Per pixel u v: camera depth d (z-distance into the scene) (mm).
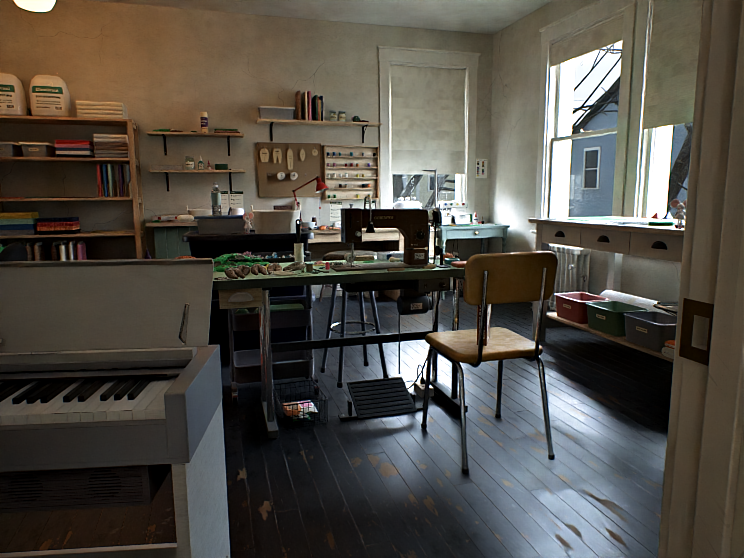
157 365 1195
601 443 2361
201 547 1130
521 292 2097
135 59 4961
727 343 484
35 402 1058
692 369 535
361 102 5607
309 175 5541
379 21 5437
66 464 998
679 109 3625
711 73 498
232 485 2043
